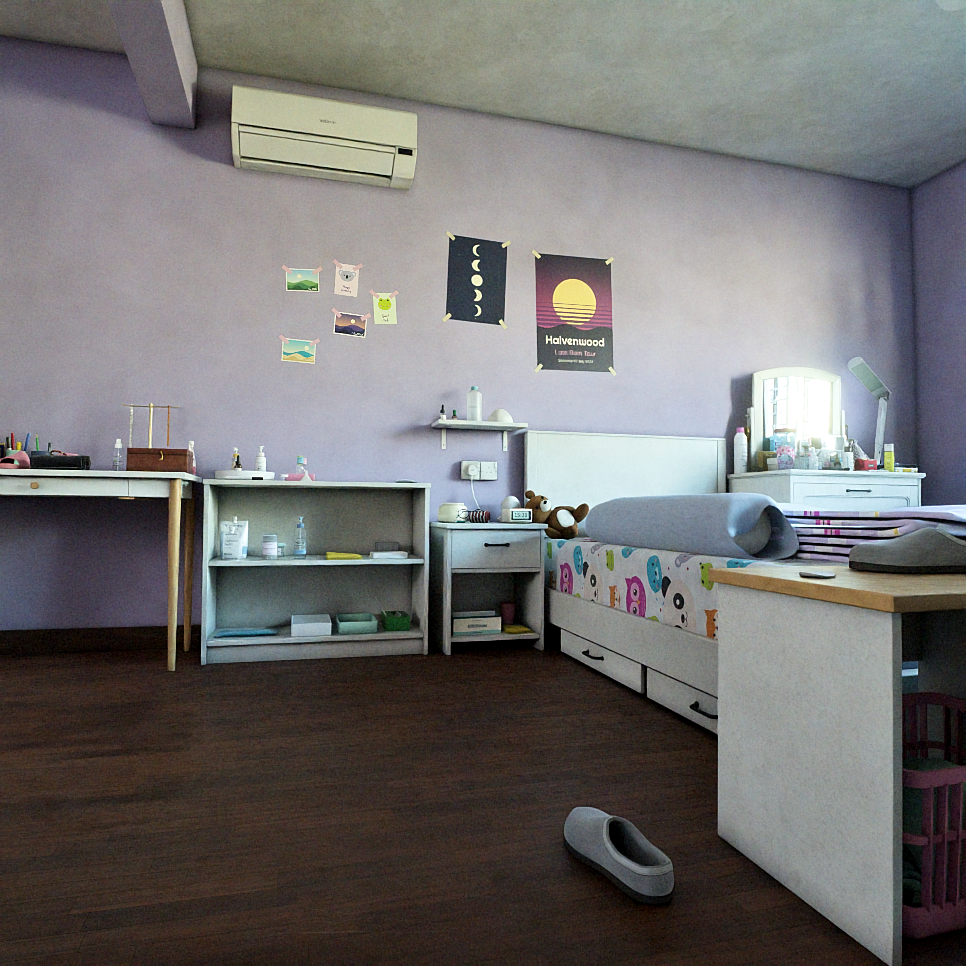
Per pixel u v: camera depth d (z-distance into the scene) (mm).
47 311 2825
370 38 2841
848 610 974
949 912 953
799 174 3885
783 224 3842
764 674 1147
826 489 3231
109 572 2856
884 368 4003
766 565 1685
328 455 3118
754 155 3756
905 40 2805
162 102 2798
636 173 3598
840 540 1819
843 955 913
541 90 3193
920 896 1000
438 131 3311
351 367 3159
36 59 2841
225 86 3047
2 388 2770
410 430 3224
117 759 1616
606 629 2437
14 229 2800
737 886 1087
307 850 1196
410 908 1023
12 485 2386
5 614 2746
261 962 894
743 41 2835
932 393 3954
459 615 2967
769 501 1971
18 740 1735
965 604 918
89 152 2887
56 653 2781
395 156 3061
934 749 1362
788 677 1090
